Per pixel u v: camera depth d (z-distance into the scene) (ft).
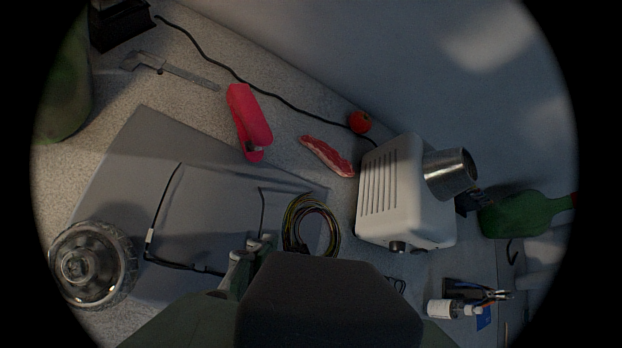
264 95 1.456
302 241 1.187
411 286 1.553
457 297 1.597
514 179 2.336
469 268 2.097
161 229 0.896
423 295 1.590
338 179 1.534
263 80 1.497
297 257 0.196
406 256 1.630
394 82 1.677
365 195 1.437
